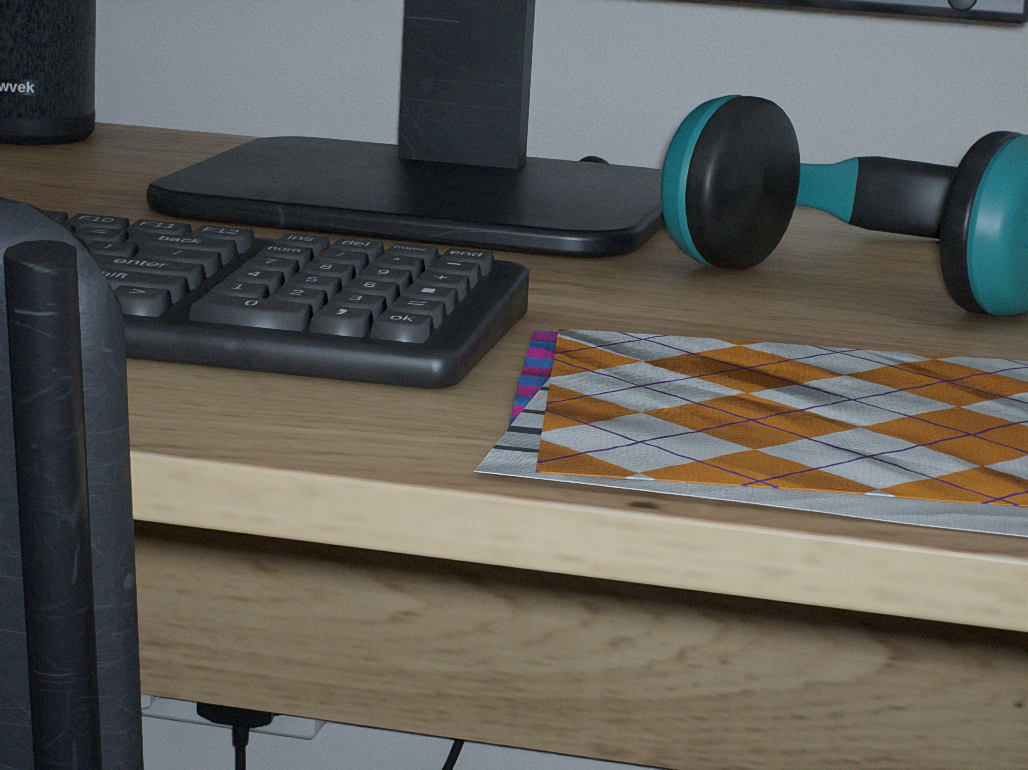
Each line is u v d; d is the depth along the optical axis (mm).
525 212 1145
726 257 1088
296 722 1443
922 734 1316
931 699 1310
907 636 1306
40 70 1310
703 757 1346
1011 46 1303
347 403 856
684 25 1339
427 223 1122
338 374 882
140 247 980
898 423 853
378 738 1471
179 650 1403
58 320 676
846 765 1329
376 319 890
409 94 1262
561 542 761
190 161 1299
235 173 1203
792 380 903
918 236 1207
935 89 1316
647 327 990
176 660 1405
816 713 1326
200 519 786
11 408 700
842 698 1321
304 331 893
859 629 1311
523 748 1452
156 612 1401
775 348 949
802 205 1181
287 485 777
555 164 1277
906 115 1323
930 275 1118
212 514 785
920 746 1317
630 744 1354
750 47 1333
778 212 1113
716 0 1332
